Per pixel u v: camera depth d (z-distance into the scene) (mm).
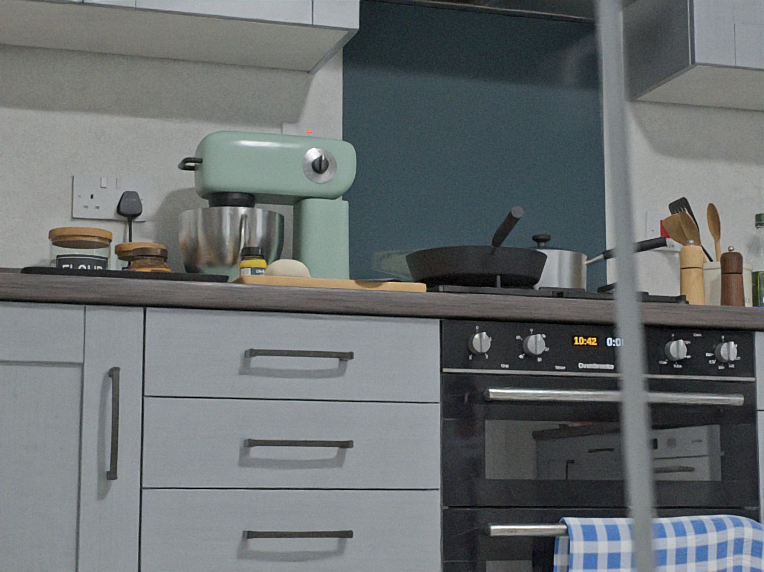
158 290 2486
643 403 467
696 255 3148
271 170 2957
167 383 2492
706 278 3338
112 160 3123
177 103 3179
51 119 3097
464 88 3371
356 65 3302
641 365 469
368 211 3266
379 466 2580
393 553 2568
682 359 2775
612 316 2723
